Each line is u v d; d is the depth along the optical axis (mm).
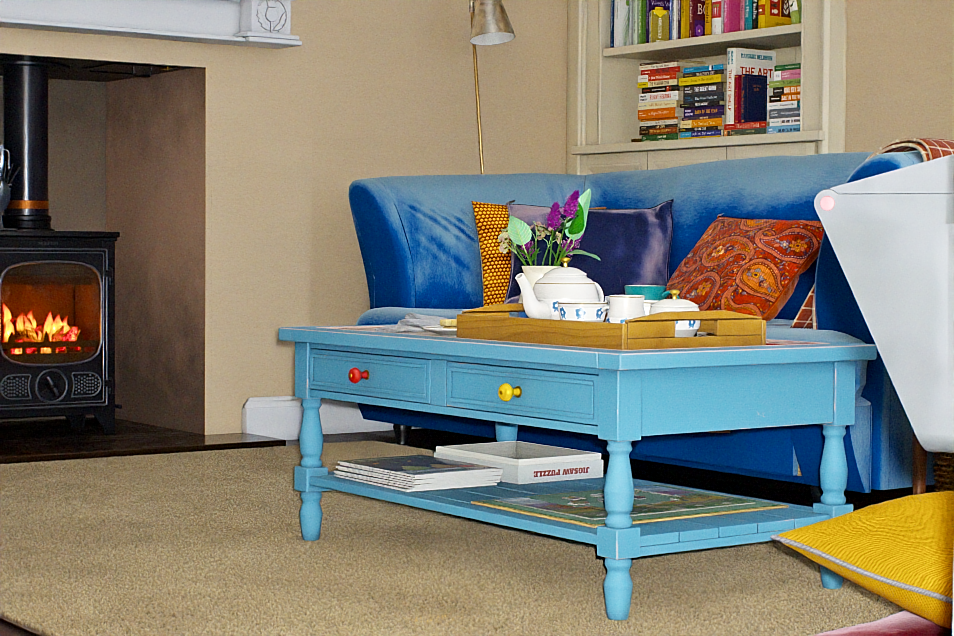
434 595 3240
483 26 6144
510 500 3413
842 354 3259
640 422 3029
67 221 6308
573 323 3165
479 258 5952
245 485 4697
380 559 3601
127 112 6238
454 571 3475
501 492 3581
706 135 6238
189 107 5869
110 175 6355
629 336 3068
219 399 5841
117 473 4933
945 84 5328
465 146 6473
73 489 4605
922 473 4074
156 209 6071
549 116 6685
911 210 1215
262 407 5897
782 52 6271
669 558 3639
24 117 5715
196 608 3100
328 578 3396
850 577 2382
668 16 6404
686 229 5804
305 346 3804
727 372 3144
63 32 5495
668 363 3020
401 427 5806
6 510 4229
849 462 4213
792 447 4348
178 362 5958
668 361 3020
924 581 2249
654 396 3050
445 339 3370
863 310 1231
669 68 6385
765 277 5201
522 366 3212
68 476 4866
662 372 3059
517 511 3304
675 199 5878
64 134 6291
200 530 3971
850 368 3315
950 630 2309
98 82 6357
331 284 6172
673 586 3325
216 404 5835
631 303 3123
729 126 6135
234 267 5856
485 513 3311
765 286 5188
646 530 3107
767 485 4896
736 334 3210
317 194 6129
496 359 3233
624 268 5720
